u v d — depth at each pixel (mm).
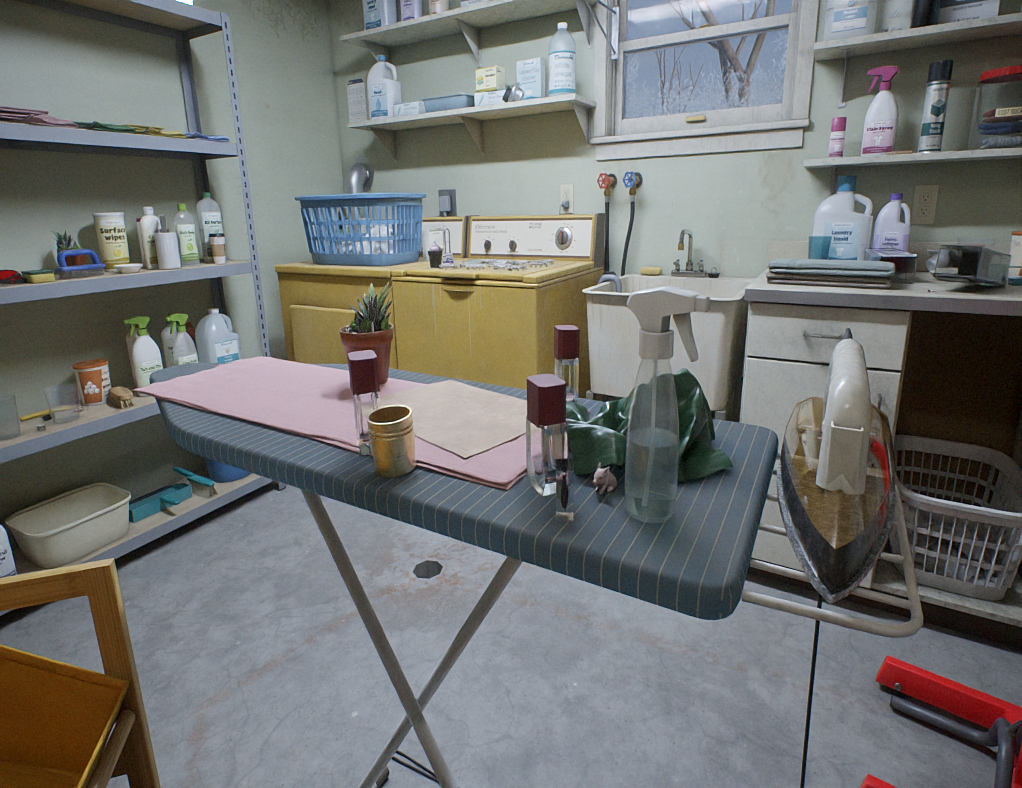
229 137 2723
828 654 1693
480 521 541
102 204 2283
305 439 742
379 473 633
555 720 1498
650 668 1658
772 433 725
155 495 2503
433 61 2886
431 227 2844
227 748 1443
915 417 2146
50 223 2138
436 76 2896
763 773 1346
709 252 2407
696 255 2436
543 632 1809
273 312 3033
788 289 1729
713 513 541
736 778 1336
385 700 1572
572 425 631
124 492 2248
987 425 2040
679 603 449
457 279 2151
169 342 2453
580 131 2578
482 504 568
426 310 2240
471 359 2179
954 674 1611
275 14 2874
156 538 2267
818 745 1411
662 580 455
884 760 1369
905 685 1518
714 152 2308
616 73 2515
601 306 2085
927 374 2099
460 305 2152
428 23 2613
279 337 3082
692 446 649
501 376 2125
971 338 2011
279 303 3061
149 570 2176
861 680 1598
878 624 422
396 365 2404
